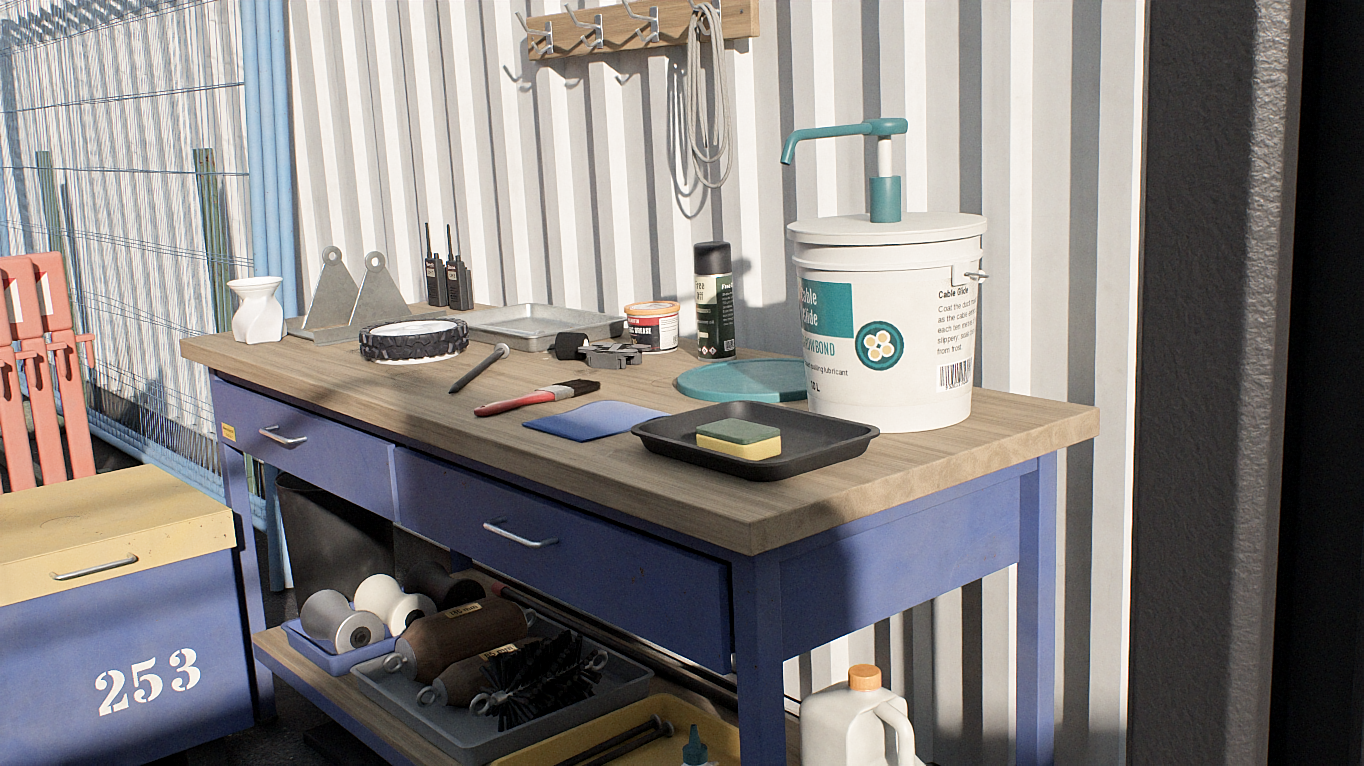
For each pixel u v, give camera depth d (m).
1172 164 0.097
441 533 1.995
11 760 2.409
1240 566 0.099
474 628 2.526
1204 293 0.097
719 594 1.473
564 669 2.375
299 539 3.114
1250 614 0.100
